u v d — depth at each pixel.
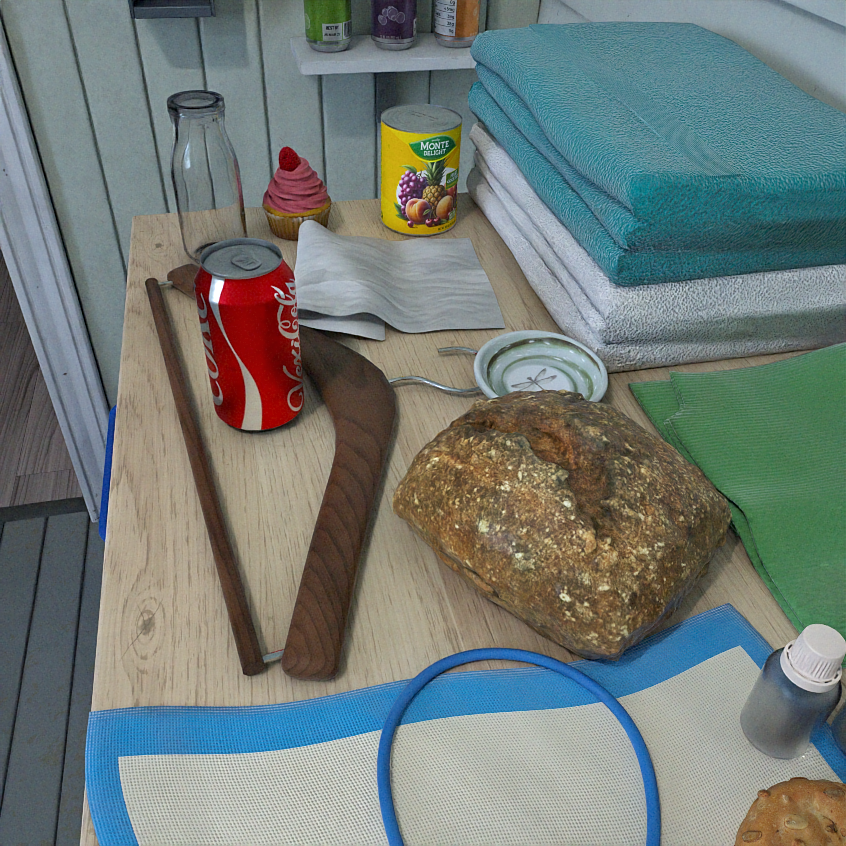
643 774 0.370
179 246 0.758
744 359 0.641
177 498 0.504
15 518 1.701
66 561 1.618
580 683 0.407
